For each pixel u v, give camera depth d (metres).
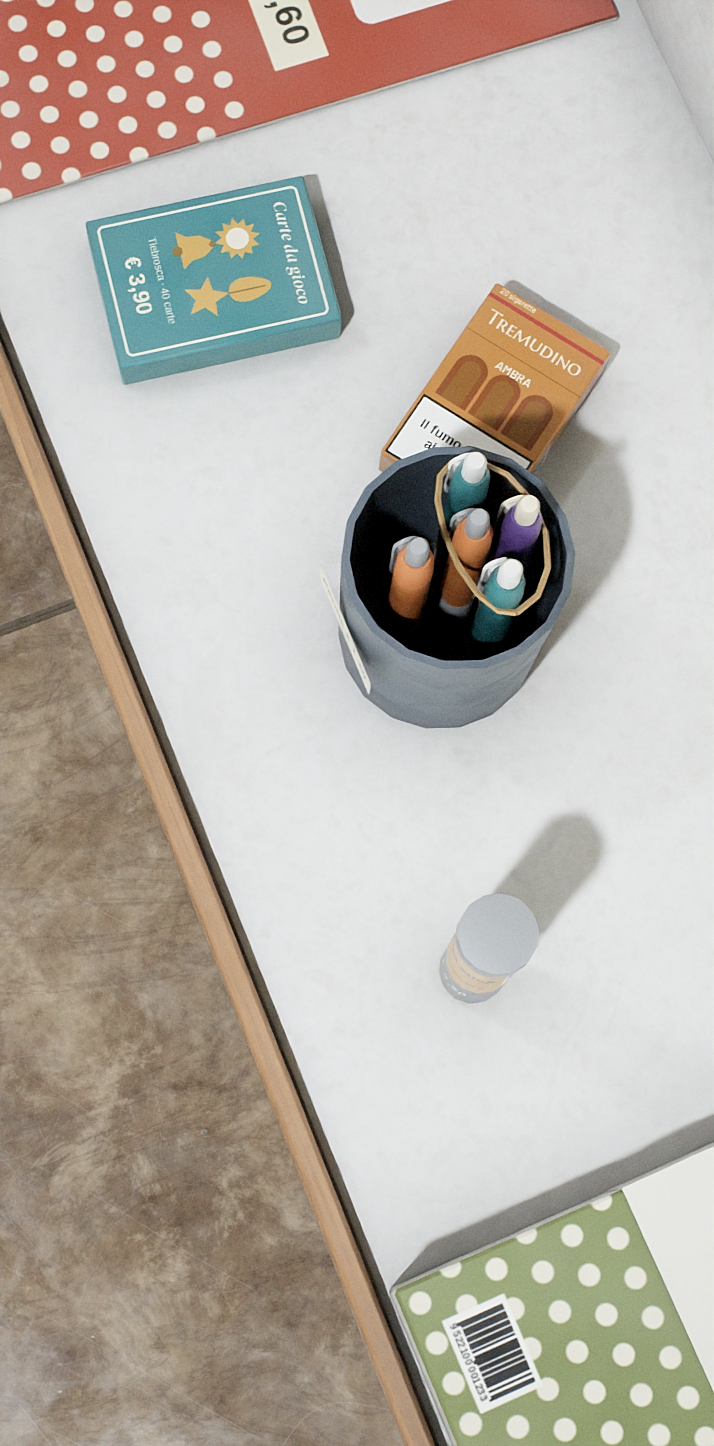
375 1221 0.833
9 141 0.926
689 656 0.889
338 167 0.933
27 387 0.906
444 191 0.933
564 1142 0.843
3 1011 1.462
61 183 0.923
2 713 1.508
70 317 0.913
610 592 0.894
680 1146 0.844
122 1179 1.439
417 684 0.814
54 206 0.925
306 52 0.941
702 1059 0.852
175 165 0.931
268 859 0.864
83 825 1.492
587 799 0.874
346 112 0.940
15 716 1.508
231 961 0.842
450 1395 0.779
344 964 0.855
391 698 0.850
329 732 0.877
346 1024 0.850
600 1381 0.782
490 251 0.927
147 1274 1.426
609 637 0.890
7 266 0.918
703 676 0.887
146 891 1.484
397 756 0.875
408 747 0.876
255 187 0.909
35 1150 1.442
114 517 0.894
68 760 1.502
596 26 0.953
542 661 0.886
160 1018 1.464
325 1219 0.821
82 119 0.930
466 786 0.873
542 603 0.853
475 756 0.876
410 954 0.857
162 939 1.477
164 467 0.900
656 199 0.935
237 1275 1.428
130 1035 1.461
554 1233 0.794
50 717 1.509
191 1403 1.409
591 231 0.931
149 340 0.892
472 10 0.948
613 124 0.943
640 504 0.903
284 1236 1.435
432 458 0.802
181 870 0.855
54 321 0.913
